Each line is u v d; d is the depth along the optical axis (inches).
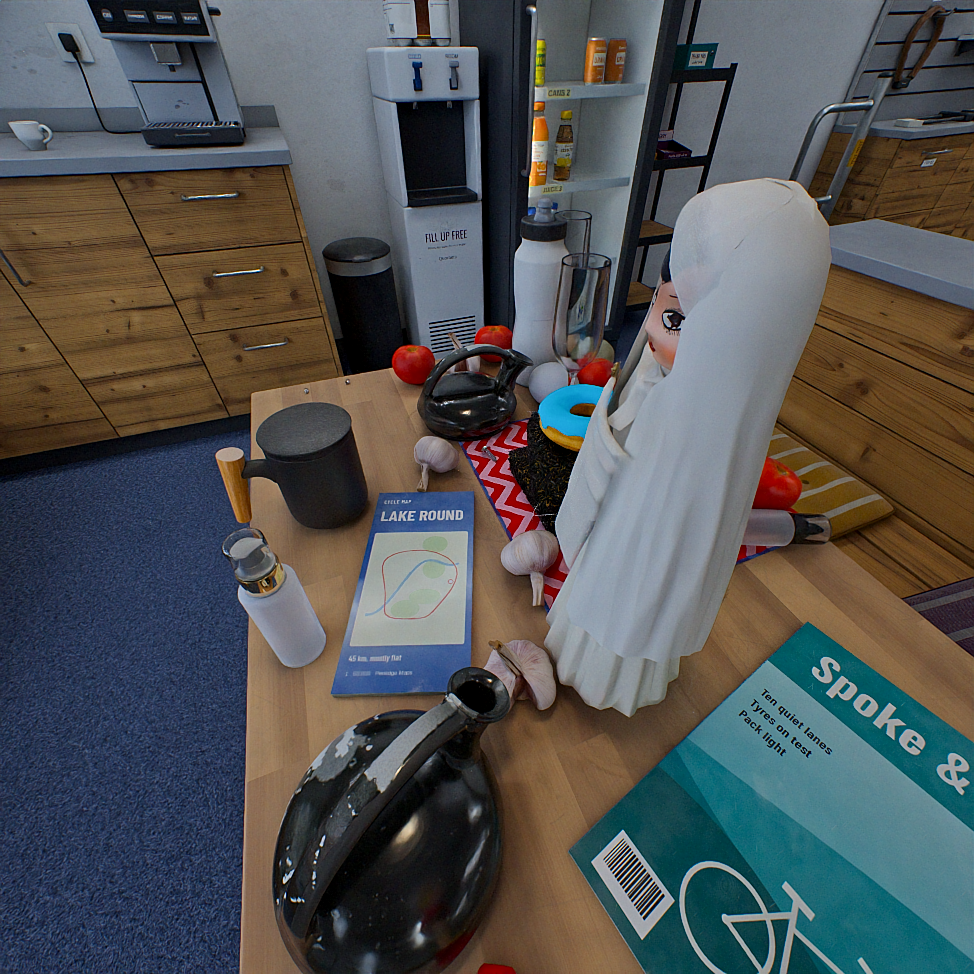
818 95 96.43
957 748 13.21
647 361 8.70
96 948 31.63
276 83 66.73
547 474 17.51
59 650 47.16
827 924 10.60
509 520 19.90
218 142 53.25
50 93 60.43
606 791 12.59
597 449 8.82
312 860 8.93
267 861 11.60
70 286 54.35
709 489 7.76
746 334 6.36
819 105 97.84
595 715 14.02
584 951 10.41
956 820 12.01
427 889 9.74
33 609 50.71
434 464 20.93
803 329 6.52
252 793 12.65
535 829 11.99
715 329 6.43
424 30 59.81
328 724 13.91
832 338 36.93
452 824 10.50
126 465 68.47
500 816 11.27
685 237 6.40
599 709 13.12
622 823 11.91
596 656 12.28
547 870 11.40
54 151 50.08
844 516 33.32
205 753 39.98
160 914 32.72
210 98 55.02
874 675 14.71
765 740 13.33
